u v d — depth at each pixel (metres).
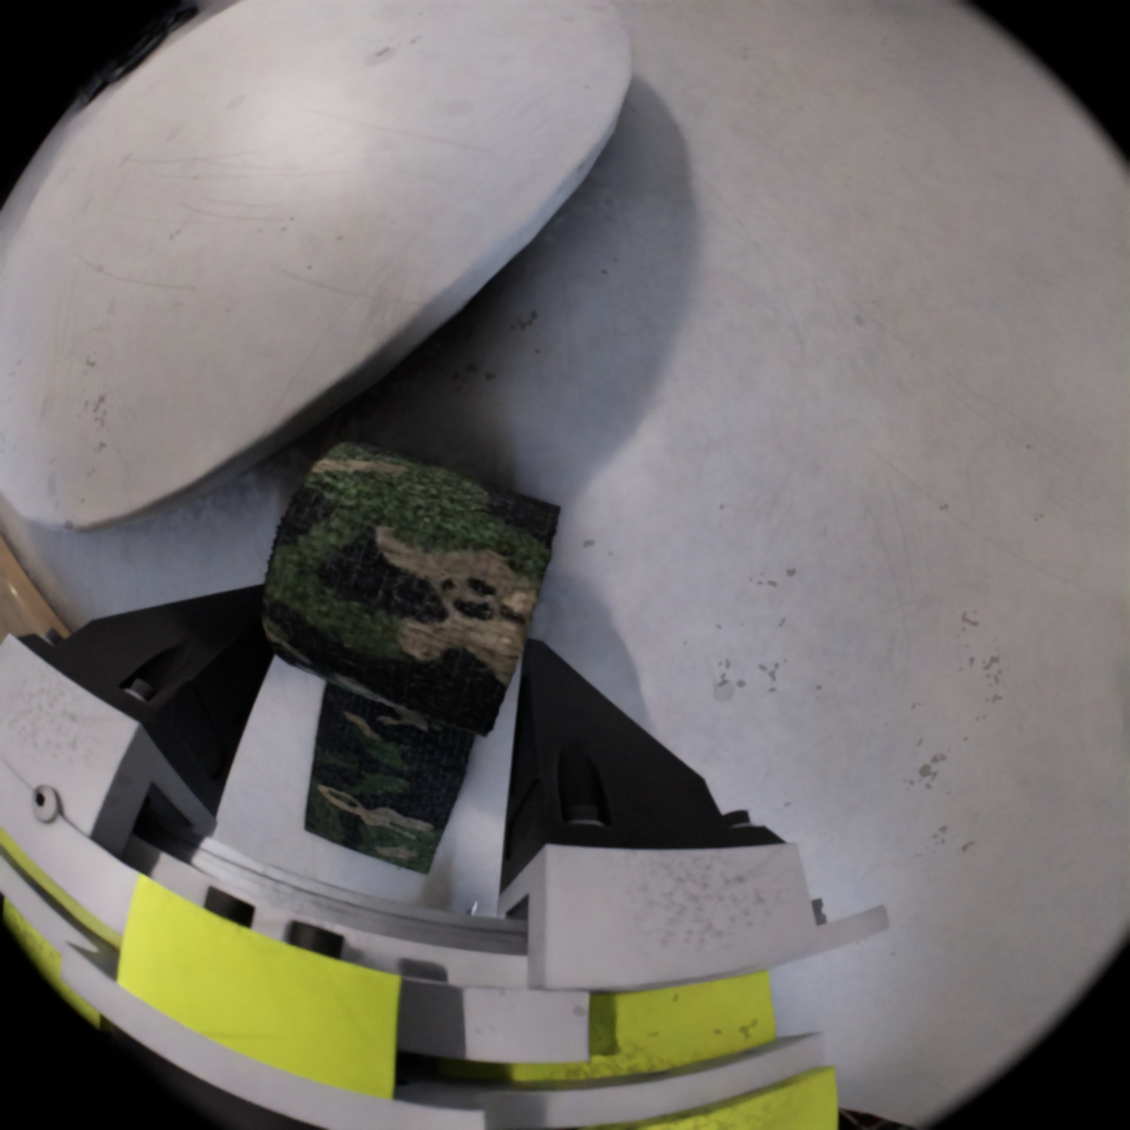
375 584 0.076
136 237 0.070
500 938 0.051
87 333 0.071
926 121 0.115
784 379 0.139
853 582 0.143
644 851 0.055
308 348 0.083
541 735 0.078
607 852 0.054
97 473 0.076
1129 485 0.088
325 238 0.081
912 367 0.135
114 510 0.078
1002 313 0.119
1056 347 0.107
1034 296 0.109
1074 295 0.094
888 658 0.141
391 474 0.086
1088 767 0.091
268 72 0.068
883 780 0.141
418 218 0.083
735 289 0.137
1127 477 0.088
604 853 0.053
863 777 0.142
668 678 0.142
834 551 0.142
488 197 0.084
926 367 0.134
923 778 0.136
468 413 0.130
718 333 0.137
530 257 0.128
